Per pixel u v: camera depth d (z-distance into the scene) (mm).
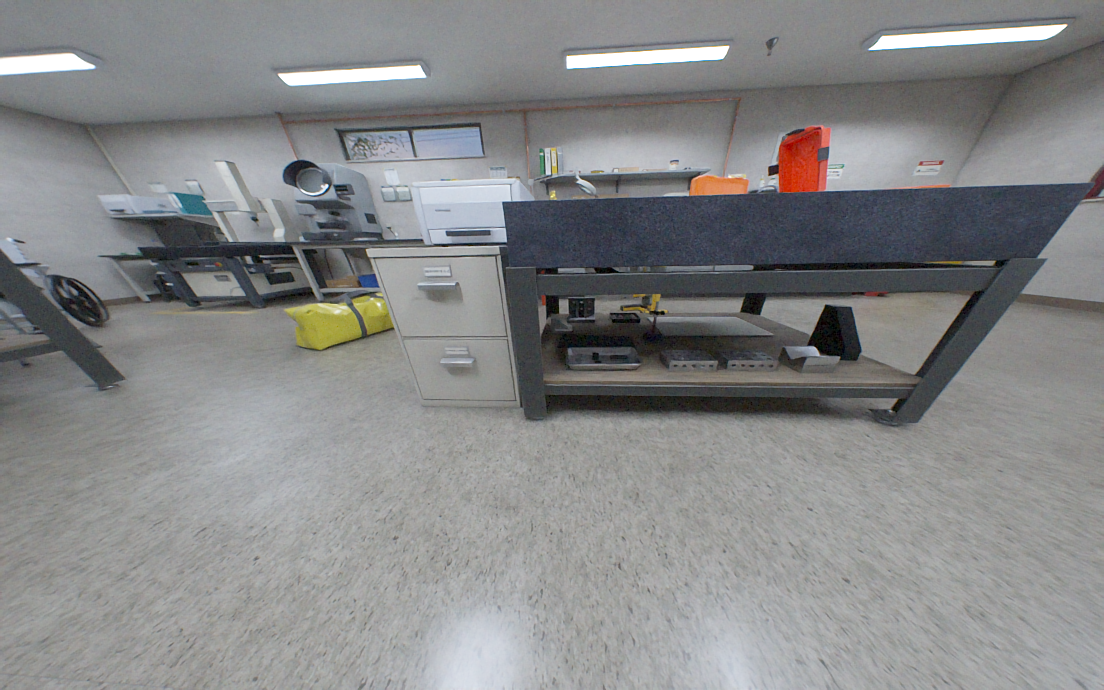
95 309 2418
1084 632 419
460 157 3001
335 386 1221
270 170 3176
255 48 1957
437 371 968
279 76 2208
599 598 472
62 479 747
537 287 721
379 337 1880
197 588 498
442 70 2246
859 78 2489
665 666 395
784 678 382
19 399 1170
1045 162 2326
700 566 515
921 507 618
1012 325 1839
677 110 2730
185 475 752
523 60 2146
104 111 2773
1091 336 1614
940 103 2605
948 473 705
